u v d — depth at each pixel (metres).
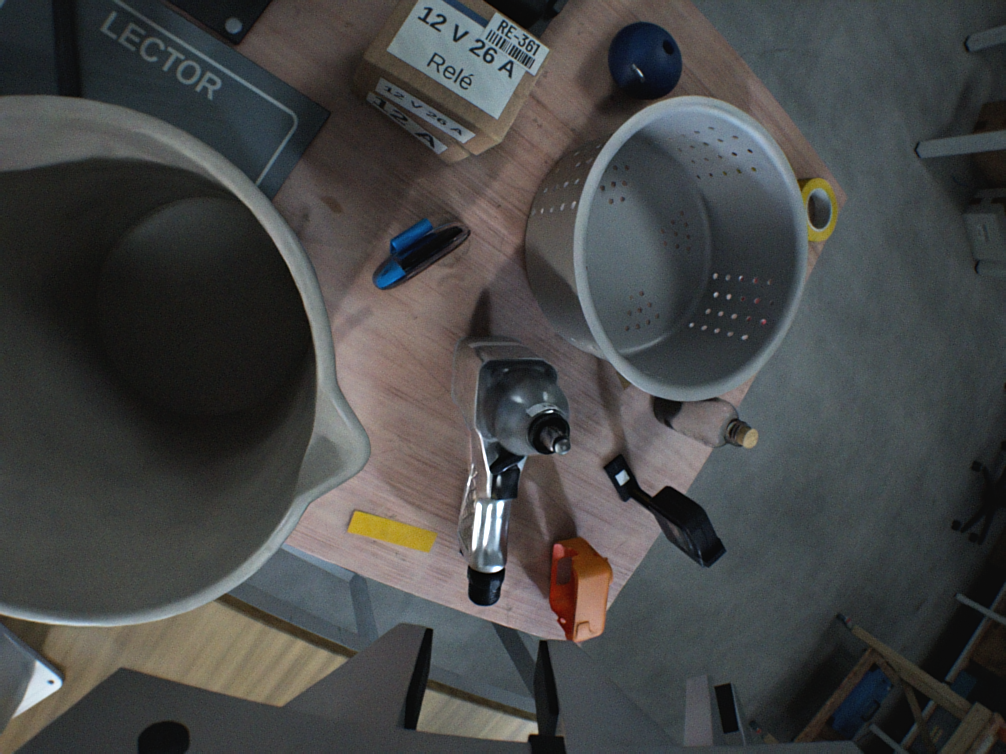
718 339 0.397
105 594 0.140
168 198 0.272
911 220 1.850
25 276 0.192
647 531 0.488
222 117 0.294
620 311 0.421
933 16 1.667
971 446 2.480
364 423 0.374
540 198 0.360
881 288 1.858
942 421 2.278
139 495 0.205
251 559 0.144
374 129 0.329
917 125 1.755
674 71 0.344
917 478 2.302
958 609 3.012
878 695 2.206
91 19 0.253
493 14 0.252
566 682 0.110
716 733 0.256
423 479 0.399
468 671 1.585
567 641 0.131
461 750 0.061
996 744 1.698
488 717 0.480
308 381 0.227
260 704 0.064
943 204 1.915
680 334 0.435
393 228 0.349
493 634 1.580
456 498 0.412
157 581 0.150
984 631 2.786
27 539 0.146
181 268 0.302
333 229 0.336
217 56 0.283
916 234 1.880
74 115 0.104
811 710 2.522
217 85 0.288
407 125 0.318
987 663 2.703
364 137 0.328
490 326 0.389
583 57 0.363
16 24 0.240
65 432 0.209
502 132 0.270
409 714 0.100
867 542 2.251
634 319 0.427
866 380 1.942
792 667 2.292
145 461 0.237
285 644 0.390
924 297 1.989
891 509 2.267
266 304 0.326
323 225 0.334
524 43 0.261
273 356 0.335
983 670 2.979
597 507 0.460
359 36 0.310
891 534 2.331
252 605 0.392
